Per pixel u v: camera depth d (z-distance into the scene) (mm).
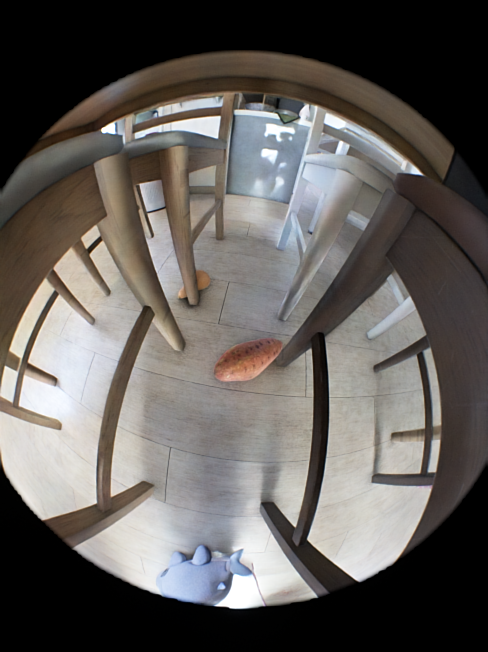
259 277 583
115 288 497
